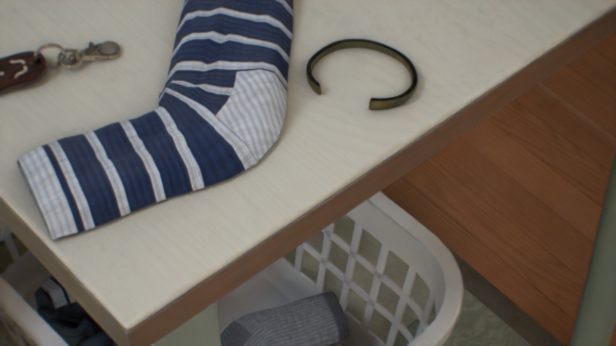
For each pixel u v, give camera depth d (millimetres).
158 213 807
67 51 885
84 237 795
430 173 1988
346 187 823
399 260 1887
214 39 871
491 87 874
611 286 1406
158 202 812
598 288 1415
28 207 810
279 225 802
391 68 882
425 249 1578
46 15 916
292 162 831
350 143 841
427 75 878
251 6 893
